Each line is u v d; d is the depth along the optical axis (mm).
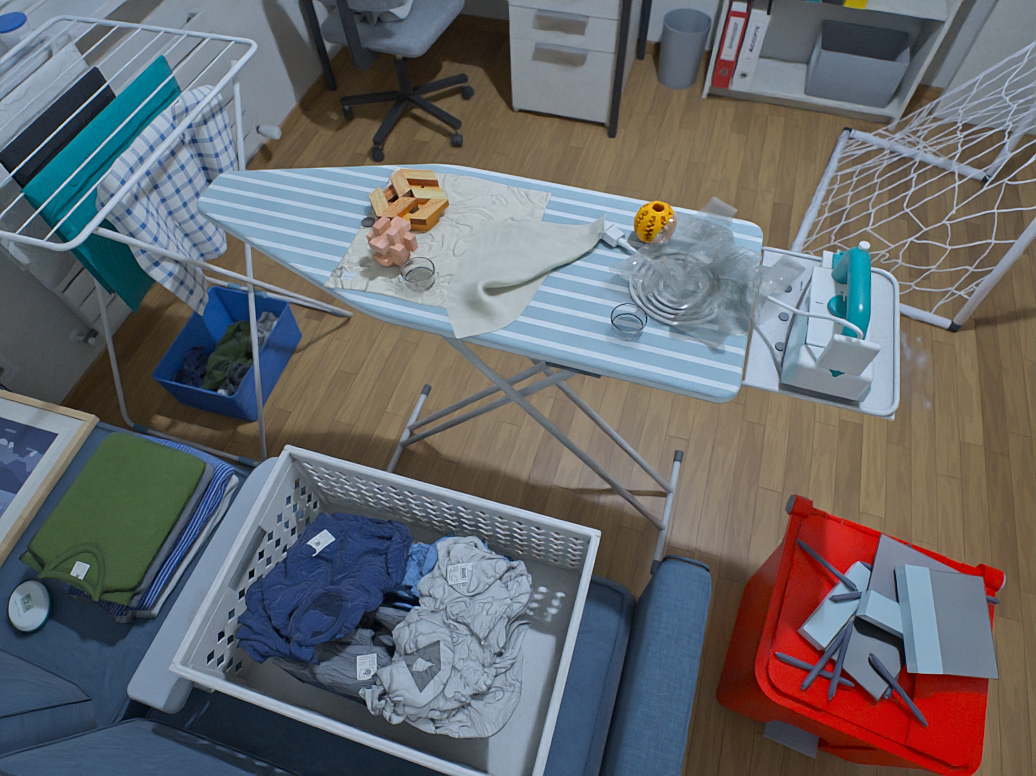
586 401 1931
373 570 1040
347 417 1928
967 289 2114
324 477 1179
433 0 2300
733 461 1812
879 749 1079
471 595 982
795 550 1242
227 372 1905
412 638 955
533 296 994
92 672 1158
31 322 1756
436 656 938
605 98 2487
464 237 1066
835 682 1096
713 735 1451
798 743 1386
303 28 2588
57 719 1003
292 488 1156
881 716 1090
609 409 1914
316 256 1055
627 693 1050
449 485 1801
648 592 1144
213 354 2006
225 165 1377
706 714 1475
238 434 1908
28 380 1791
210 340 2041
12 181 1308
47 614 1197
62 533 1181
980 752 1056
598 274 1015
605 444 1853
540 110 2625
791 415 1883
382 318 996
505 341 952
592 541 1007
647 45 2851
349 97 2610
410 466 1836
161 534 1170
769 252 1050
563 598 1201
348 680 952
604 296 991
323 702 1117
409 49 2168
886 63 2357
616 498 1765
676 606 1050
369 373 2009
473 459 1841
